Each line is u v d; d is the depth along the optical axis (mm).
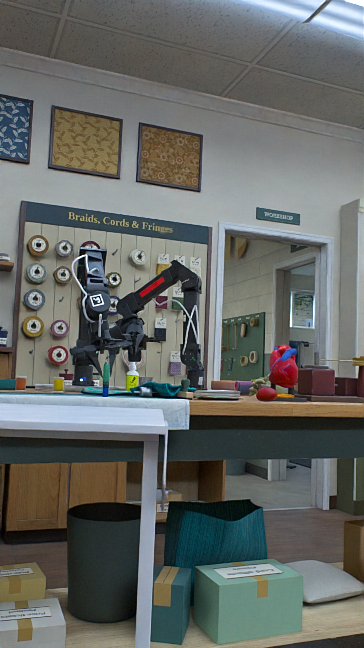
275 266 5720
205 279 4098
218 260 4200
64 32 3504
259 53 3647
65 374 3413
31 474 3239
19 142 3738
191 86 4097
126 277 3890
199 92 4171
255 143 4391
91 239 3821
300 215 4494
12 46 3678
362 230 4431
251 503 2067
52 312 3698
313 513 4247
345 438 1807
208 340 4068
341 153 4673
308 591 1925
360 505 4245
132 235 3924
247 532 1922
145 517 788
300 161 4526
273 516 4105
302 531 3729
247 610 1663
